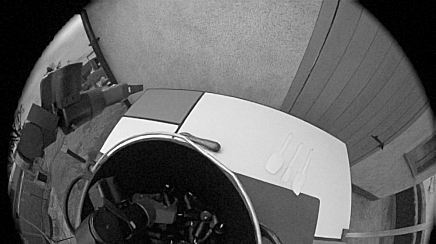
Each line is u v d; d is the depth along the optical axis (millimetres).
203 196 384
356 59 179
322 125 708
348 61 226
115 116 1774
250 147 482
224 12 251
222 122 525
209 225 370
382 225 1005
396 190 602
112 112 1839
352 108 444
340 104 483
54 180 1167
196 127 513
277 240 114
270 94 694
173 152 220
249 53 472
